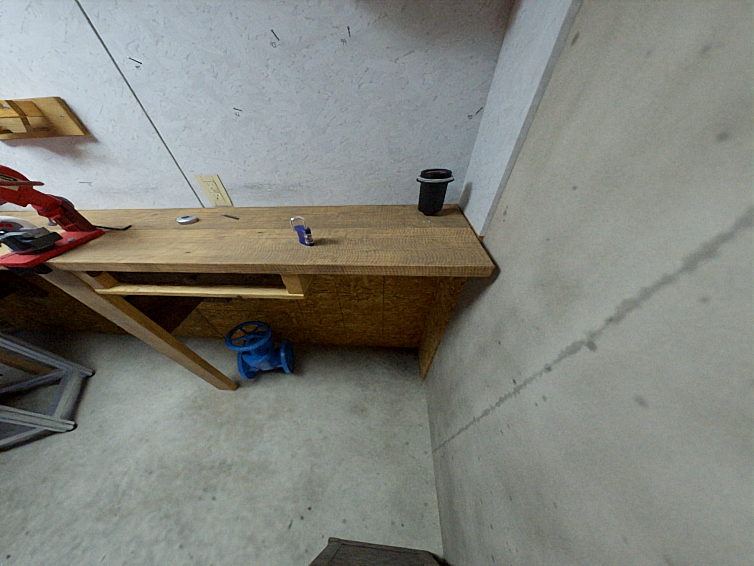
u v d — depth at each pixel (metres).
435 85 0.526
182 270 0.541
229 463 1.033
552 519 0.305
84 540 0.865
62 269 0.577
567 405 0.287
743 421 0.147
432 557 0.721
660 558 0.187
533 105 0.365
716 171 0.163
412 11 0.448
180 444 1.103
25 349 1.147
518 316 0.400
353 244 0.550
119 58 0.537
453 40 0.472
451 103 0.548
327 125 0.602
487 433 0.500
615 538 0.223
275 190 0.749
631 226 0.219
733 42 0.158
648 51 0.210
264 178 0.722
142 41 0.512
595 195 0.259
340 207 0.758
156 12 0.477
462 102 0.545
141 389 1.336
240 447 1.081
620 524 0.219
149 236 0.645
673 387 0.183
